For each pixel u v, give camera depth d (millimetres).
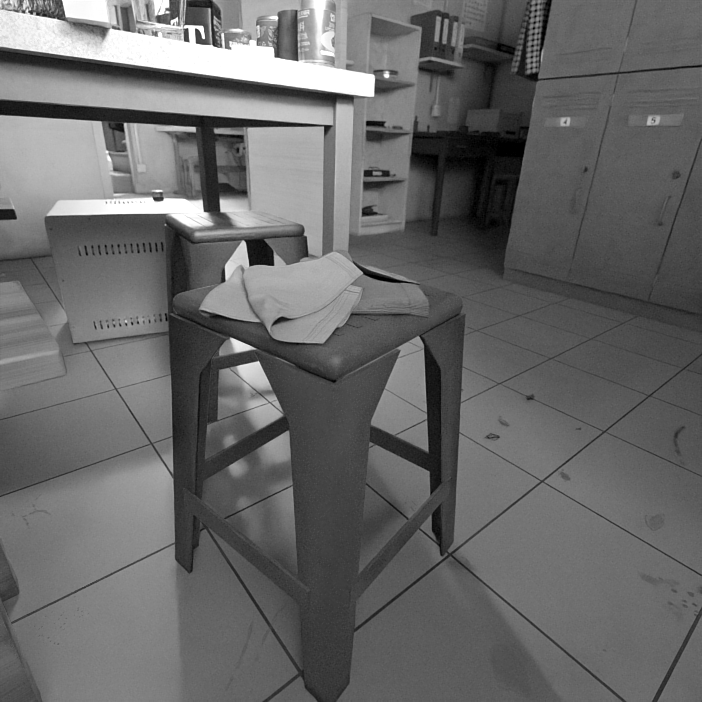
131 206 1510
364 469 473
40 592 656
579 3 1808
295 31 799
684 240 1721
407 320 486
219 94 672
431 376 661
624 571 729
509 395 1247
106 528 768
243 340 468
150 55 575
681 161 1672
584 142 1913
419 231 3735
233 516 804
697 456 1022
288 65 694
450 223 4225
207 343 510
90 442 982
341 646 521
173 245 1090
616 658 601
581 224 2007
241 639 605
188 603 649
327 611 486
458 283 2296
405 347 1523
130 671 563
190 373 550
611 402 1234
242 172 6175
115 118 1109
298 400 433
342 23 2110
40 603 640
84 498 830
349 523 473
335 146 821
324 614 491
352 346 416
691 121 1622
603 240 1944
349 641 535
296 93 748
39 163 2322
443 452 641
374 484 895
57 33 512
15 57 518
